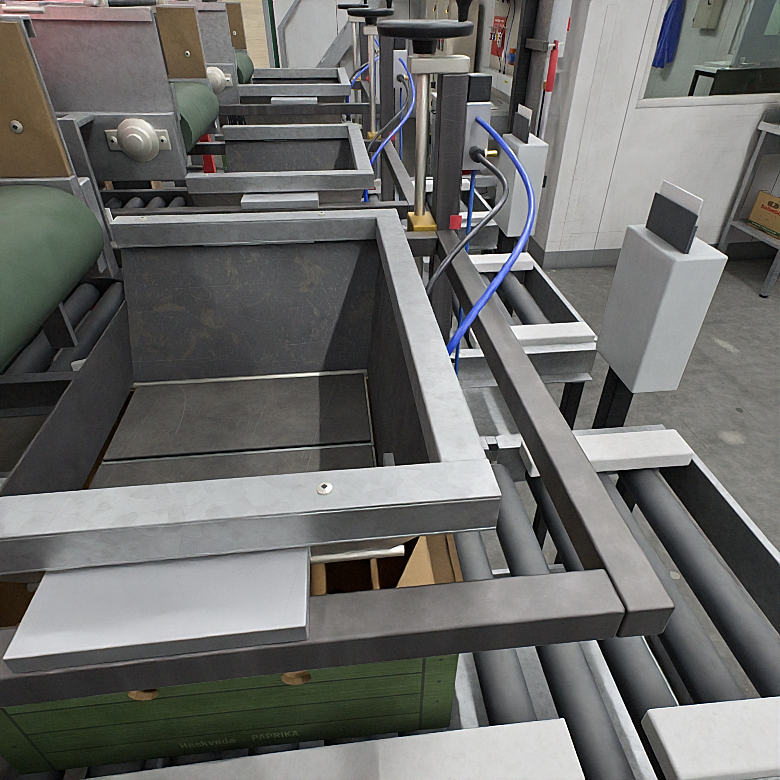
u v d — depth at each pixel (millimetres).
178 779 476
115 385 542
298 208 861
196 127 913
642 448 822
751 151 3536
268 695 471
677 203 800
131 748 503
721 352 2943
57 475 426
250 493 253
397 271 462
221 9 1367
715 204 3719
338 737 530
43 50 785
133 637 226
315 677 461
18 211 435
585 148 3404
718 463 2241
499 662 592
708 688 578
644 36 3091
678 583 1782
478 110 620
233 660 237
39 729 467
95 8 752
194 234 571
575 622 250
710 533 795
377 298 589
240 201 906
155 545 247
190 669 238
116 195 1971
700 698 581
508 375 406
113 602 239
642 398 2604
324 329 605
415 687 487
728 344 3010
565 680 580
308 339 604
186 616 234
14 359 1152
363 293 606
